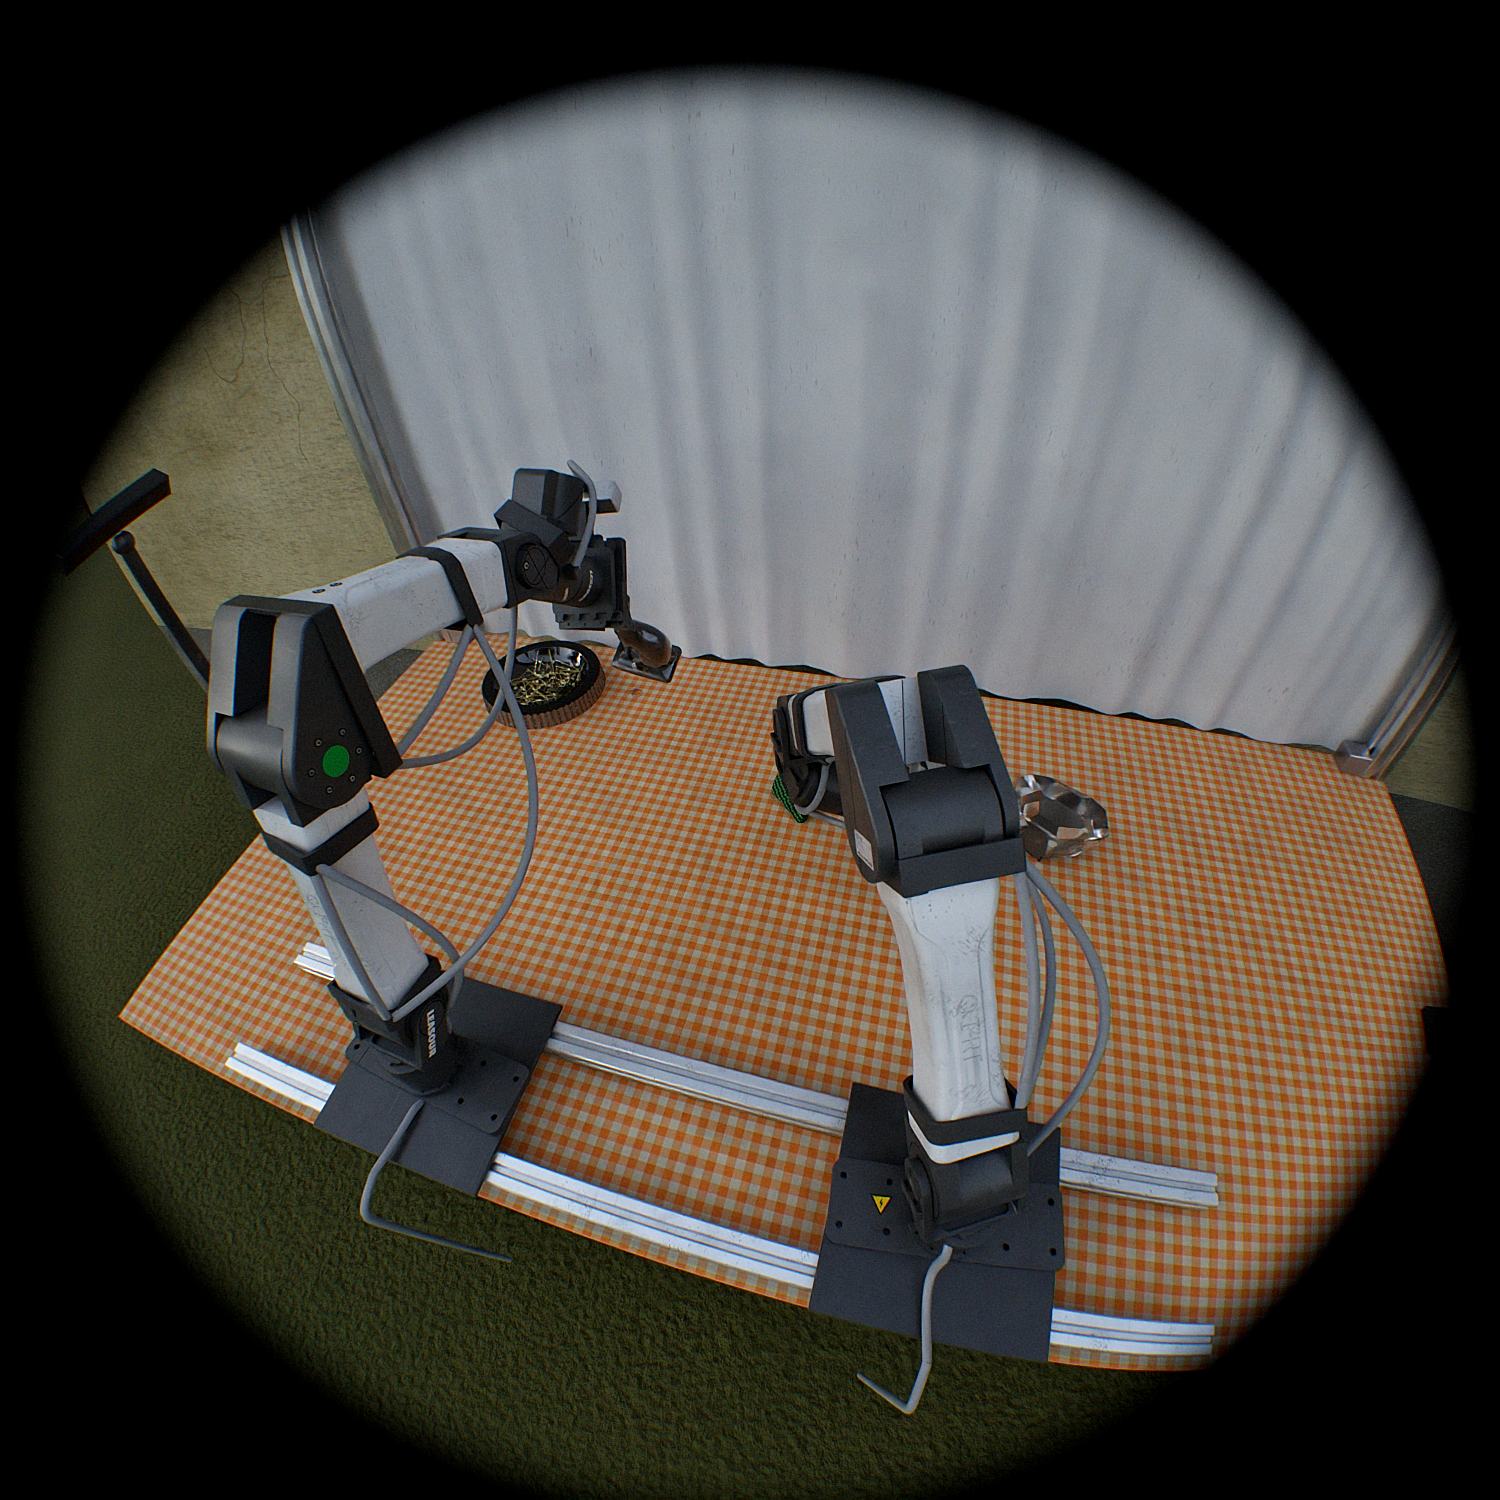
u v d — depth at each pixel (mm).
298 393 1120
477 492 995
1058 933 729
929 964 387
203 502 1392
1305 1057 605
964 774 382
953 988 388
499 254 711
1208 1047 626
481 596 510
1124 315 600
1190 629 836
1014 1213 446
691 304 712
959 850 366
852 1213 516
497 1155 572
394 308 790
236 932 781
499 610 1169
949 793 373
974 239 592
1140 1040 639
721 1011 690
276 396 1134
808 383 758
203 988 727
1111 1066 624
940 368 700
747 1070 647
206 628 1770
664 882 805
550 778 938
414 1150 570
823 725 513
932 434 759
